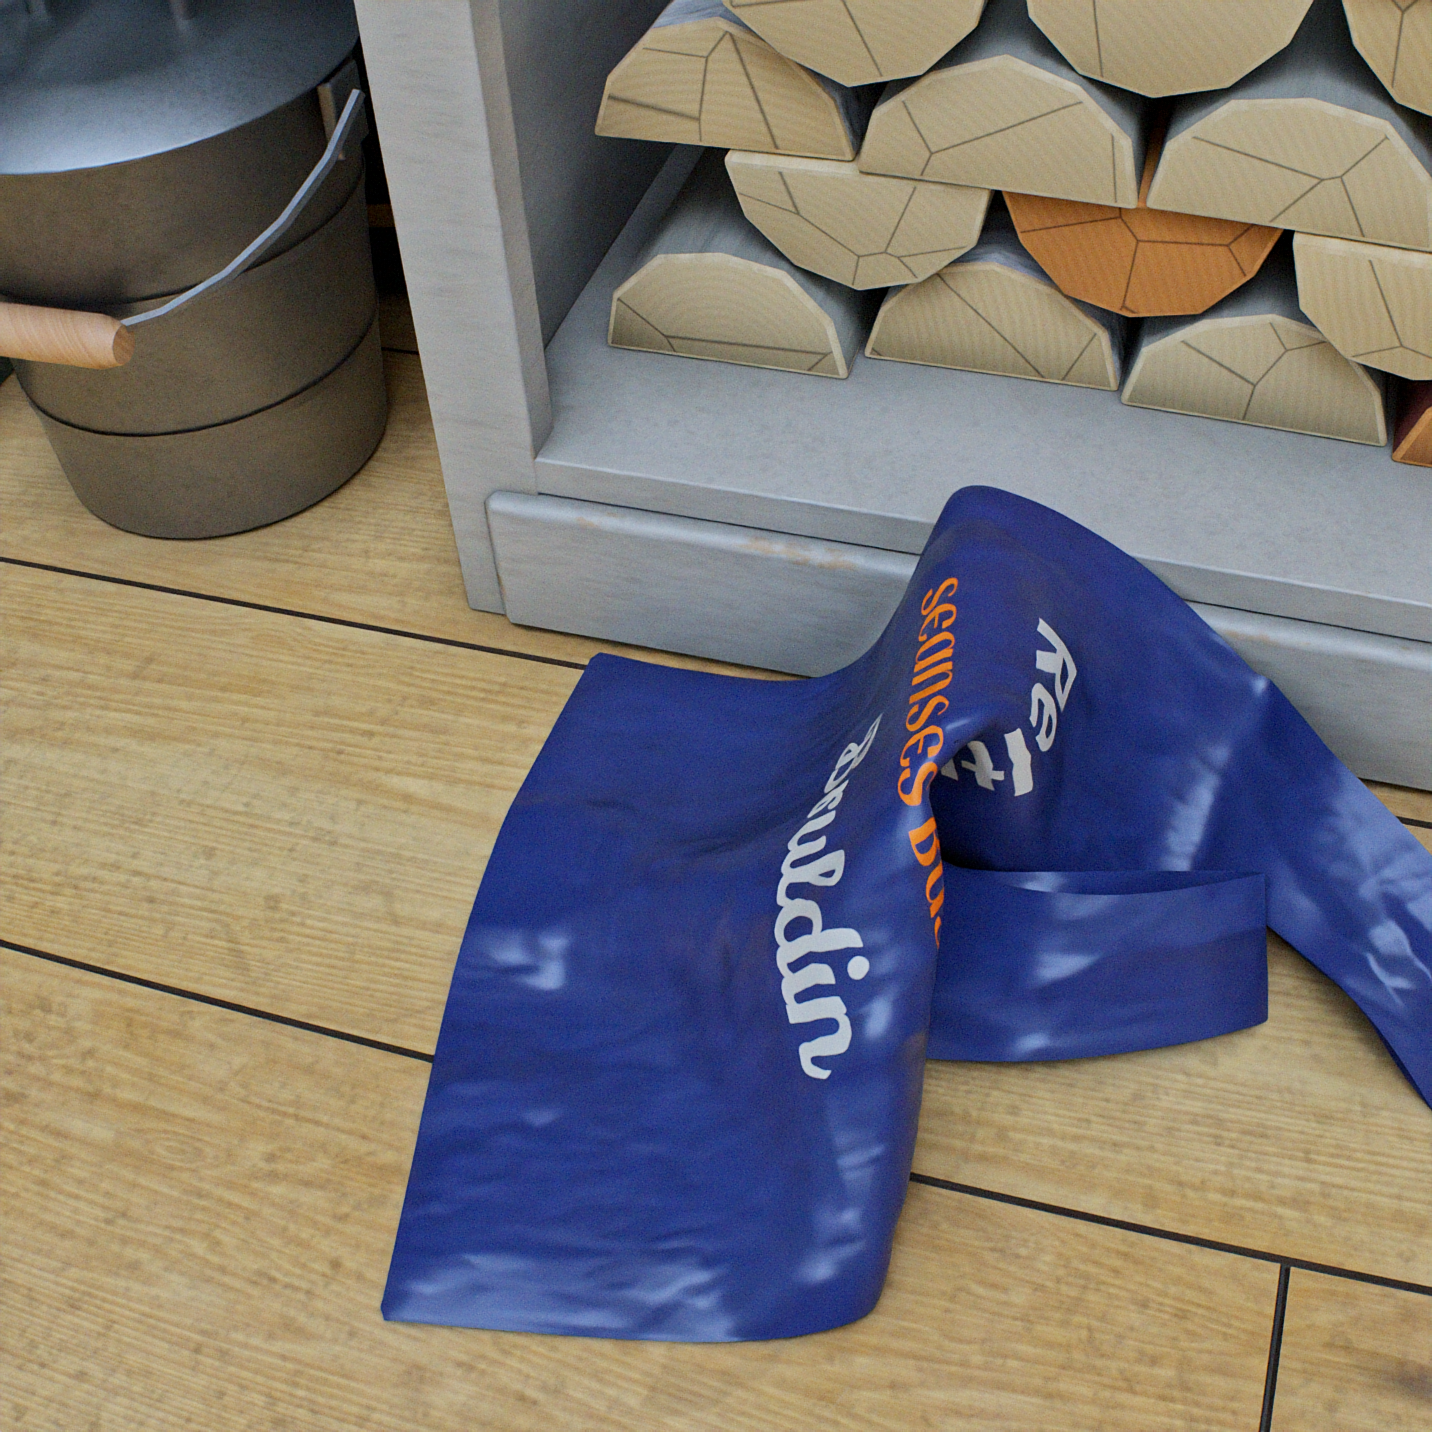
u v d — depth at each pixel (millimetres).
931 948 531
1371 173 579
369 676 730
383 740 704
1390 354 618
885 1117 524
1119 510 645
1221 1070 582
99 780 697
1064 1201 552
